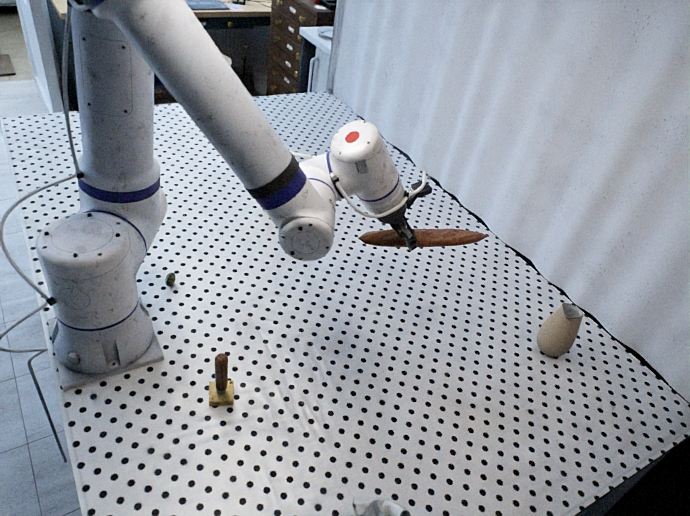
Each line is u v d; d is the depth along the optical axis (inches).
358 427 42.77
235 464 38.80
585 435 45.61
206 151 72.09
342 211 66.06
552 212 59.81
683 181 46.71
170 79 29.83
